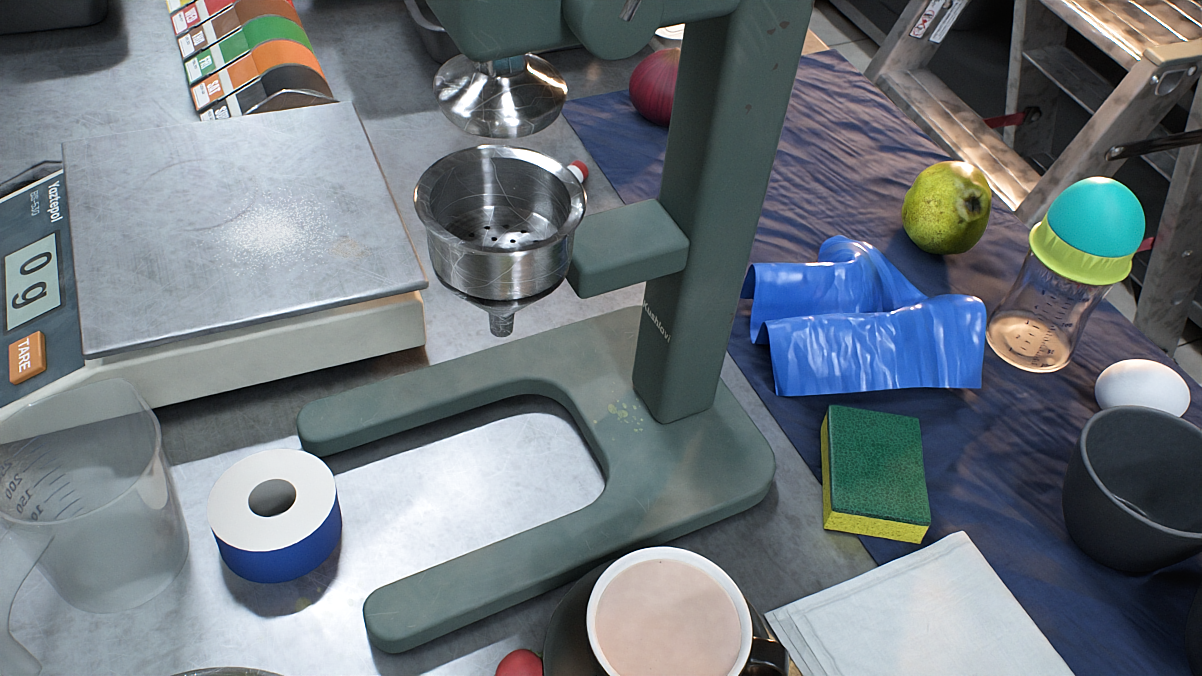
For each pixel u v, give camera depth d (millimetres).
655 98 835
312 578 550
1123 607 581
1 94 820
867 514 582
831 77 948
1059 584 588
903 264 771
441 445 618
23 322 608
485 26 354
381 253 631
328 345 627
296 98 741
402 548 567
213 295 594
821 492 618
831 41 2739
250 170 675
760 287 685
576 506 596
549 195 476
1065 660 555
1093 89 1648
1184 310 1751
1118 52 1298
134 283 595
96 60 864
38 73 844
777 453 636
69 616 526
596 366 644
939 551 588
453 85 395
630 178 817
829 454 610
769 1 412
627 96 898
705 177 474
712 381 600
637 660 475
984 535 606
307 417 597
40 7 866
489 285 441
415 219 761
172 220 635
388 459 608
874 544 595
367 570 556
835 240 760
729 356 691
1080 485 569
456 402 620
